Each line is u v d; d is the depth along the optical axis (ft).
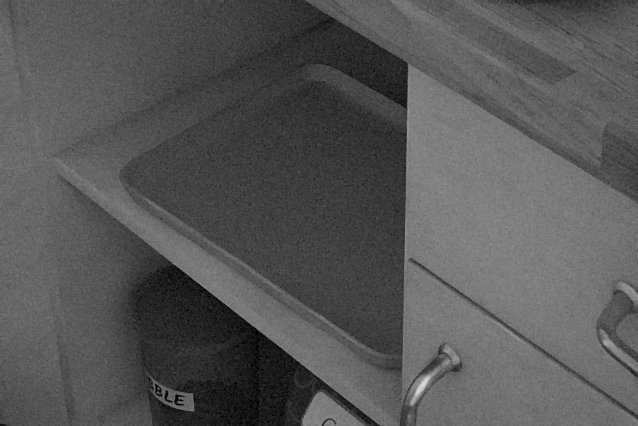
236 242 5.162
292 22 5.917
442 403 4.248
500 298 3.891
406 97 5.682
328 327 4.832
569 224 3.604
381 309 4.940
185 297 5.854
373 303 4.958
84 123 5.531
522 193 3.676
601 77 3.395
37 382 6.046
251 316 4.990
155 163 5.407
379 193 5.311
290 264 5.086
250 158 5.448
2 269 5.690
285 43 5.918
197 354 5.684
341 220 5.223
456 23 3.539
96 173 5.433
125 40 5.476
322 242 5.153
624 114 3.308
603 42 3.480
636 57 3.440
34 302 5.854
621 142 3.271
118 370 6.187
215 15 5.673
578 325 3.724
